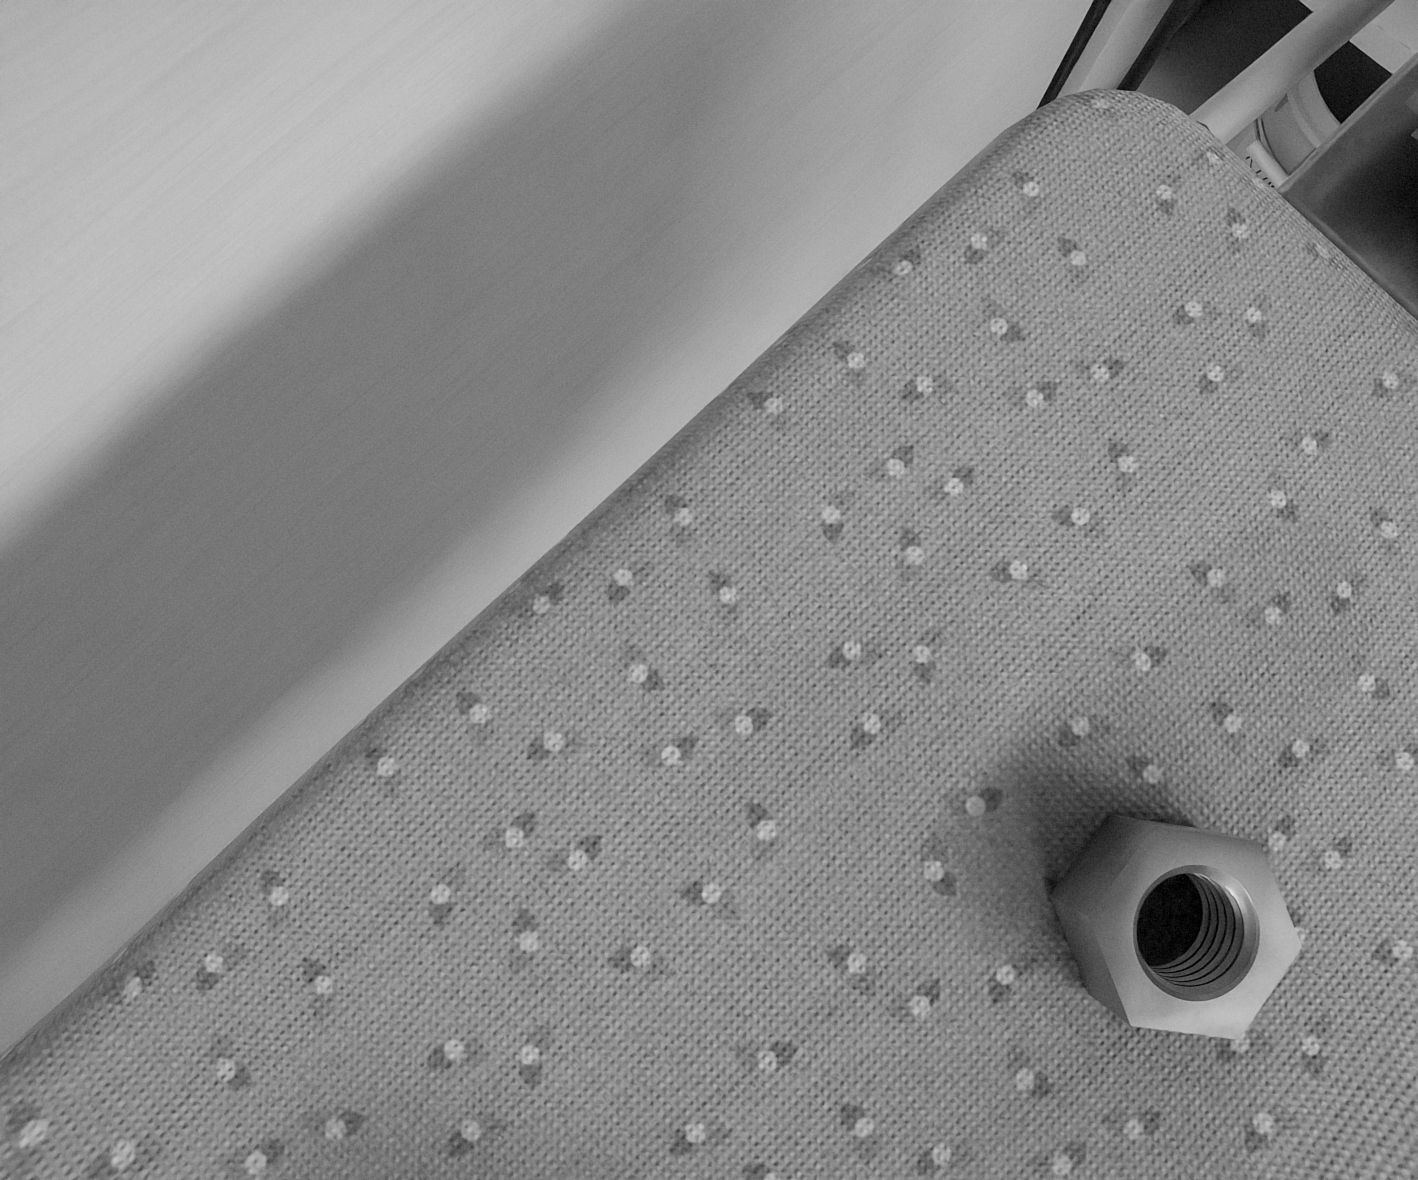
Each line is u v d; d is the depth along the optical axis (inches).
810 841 5.88
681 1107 5.59
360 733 6.05
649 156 17.86
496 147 14.13
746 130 20.15
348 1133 5.51
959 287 6.54
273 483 16.68
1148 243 6.65
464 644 6.15
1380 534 6.33
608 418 27.86
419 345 16.83
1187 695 6.11
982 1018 5.73
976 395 6.41
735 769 5.94
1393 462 6.43
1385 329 6.60
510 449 23.90
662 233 20.92
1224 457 6.39
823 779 5.94
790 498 6.25
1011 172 6.75
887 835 5.90
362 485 19.34
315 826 5.83
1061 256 6.61
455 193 14.25
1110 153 6.76
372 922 5.72
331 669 26.61
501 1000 5.67
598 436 28.46
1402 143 7.35
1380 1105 5.71
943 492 6.29
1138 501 6.32
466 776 5.88
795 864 5.85
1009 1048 5.70
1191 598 6.22
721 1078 5.63
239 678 22.14
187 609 17.73
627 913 5.77
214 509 15.85
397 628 28.22
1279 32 42.41
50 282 9.88
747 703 6.01
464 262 15.88
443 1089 5.57
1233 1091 5.69
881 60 22.70
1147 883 5.25
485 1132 5.53
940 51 25.25
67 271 9.93
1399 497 6.38
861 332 6.47
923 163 32.68
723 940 5.76
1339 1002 5.80
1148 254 6.63
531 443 24.68
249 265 12.07
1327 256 6.75
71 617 14.90
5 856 19.60
